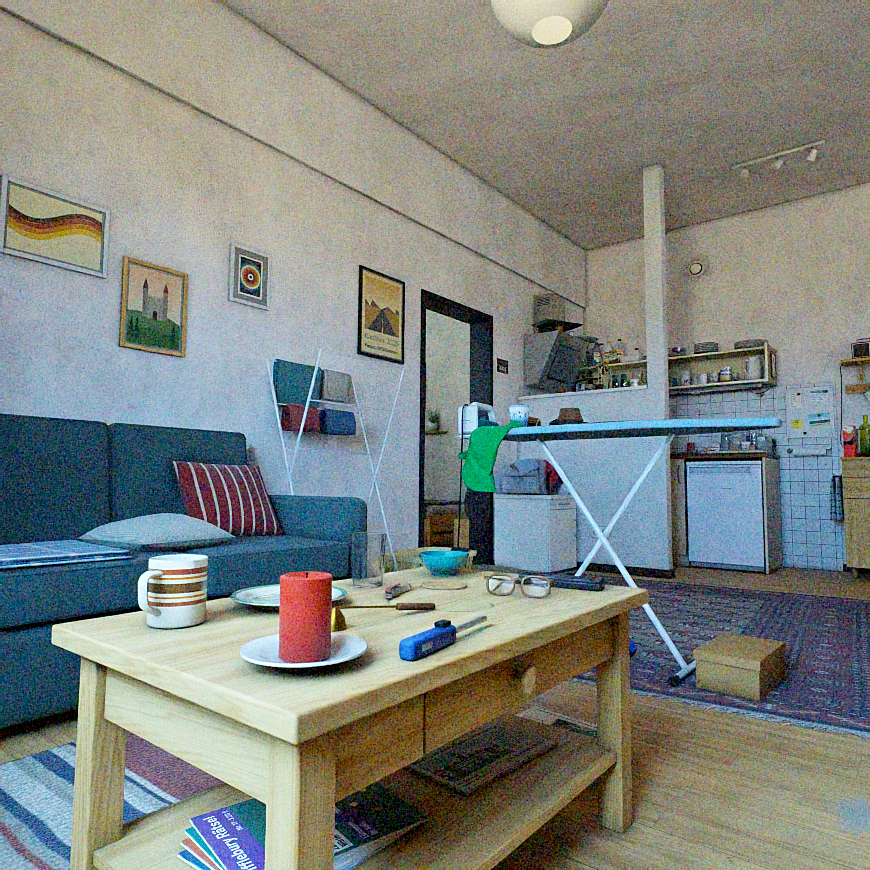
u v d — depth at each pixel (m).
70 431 2.339
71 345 2.557
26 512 2.188
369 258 3.964
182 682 0.681
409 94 3.890
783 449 5.198
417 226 4.359
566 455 5.003
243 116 3.229
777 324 5.299
